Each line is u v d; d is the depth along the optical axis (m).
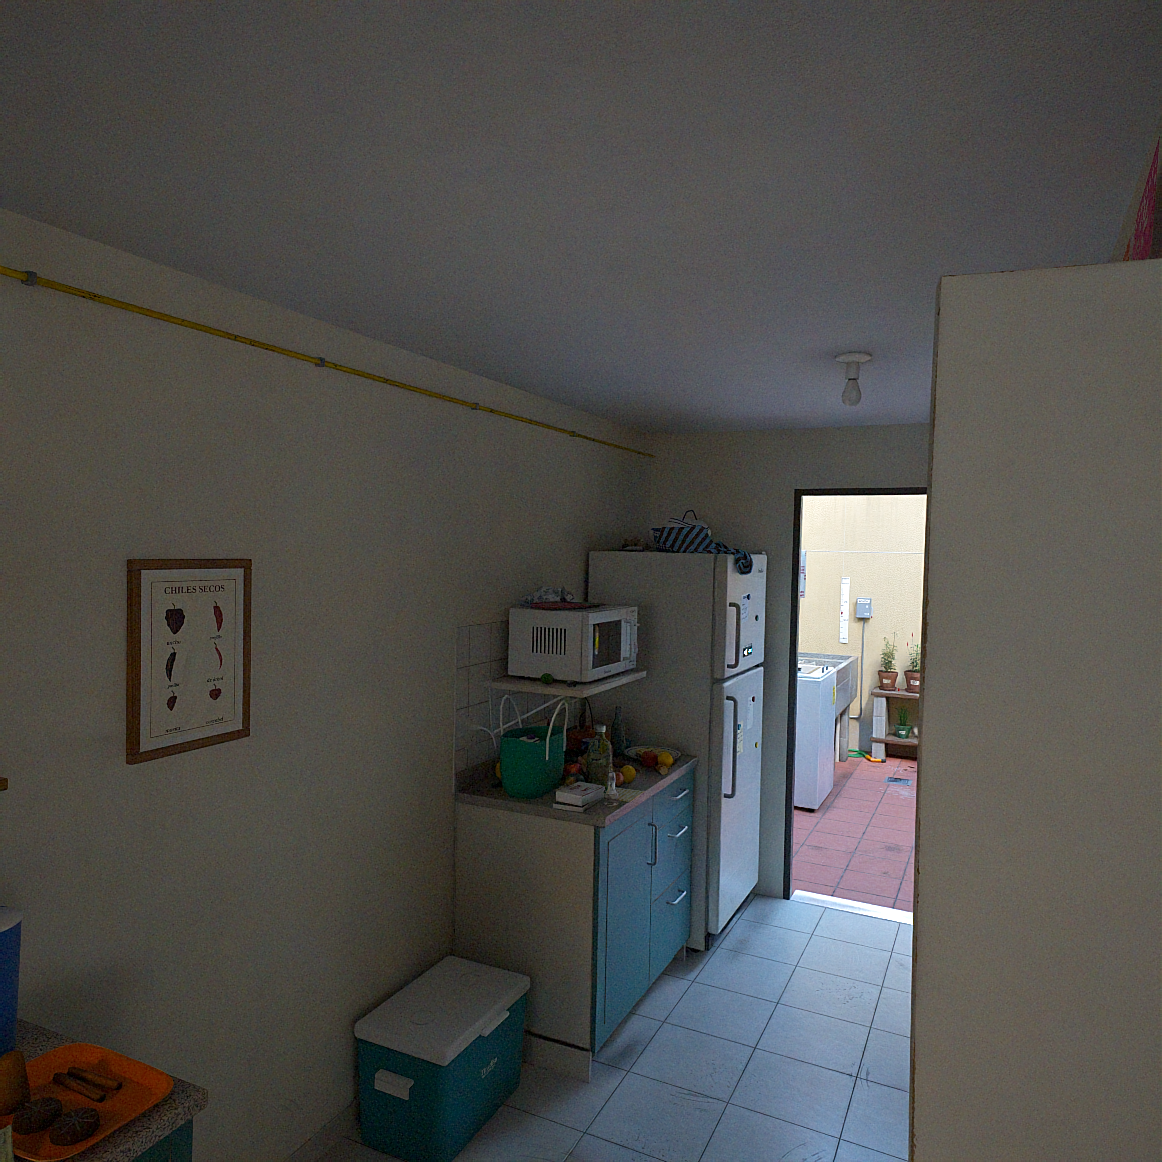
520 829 3.065
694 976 3.718
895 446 4.257
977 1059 0.895
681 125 1.300
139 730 1.991
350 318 2.454
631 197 1.566
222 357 2.184
